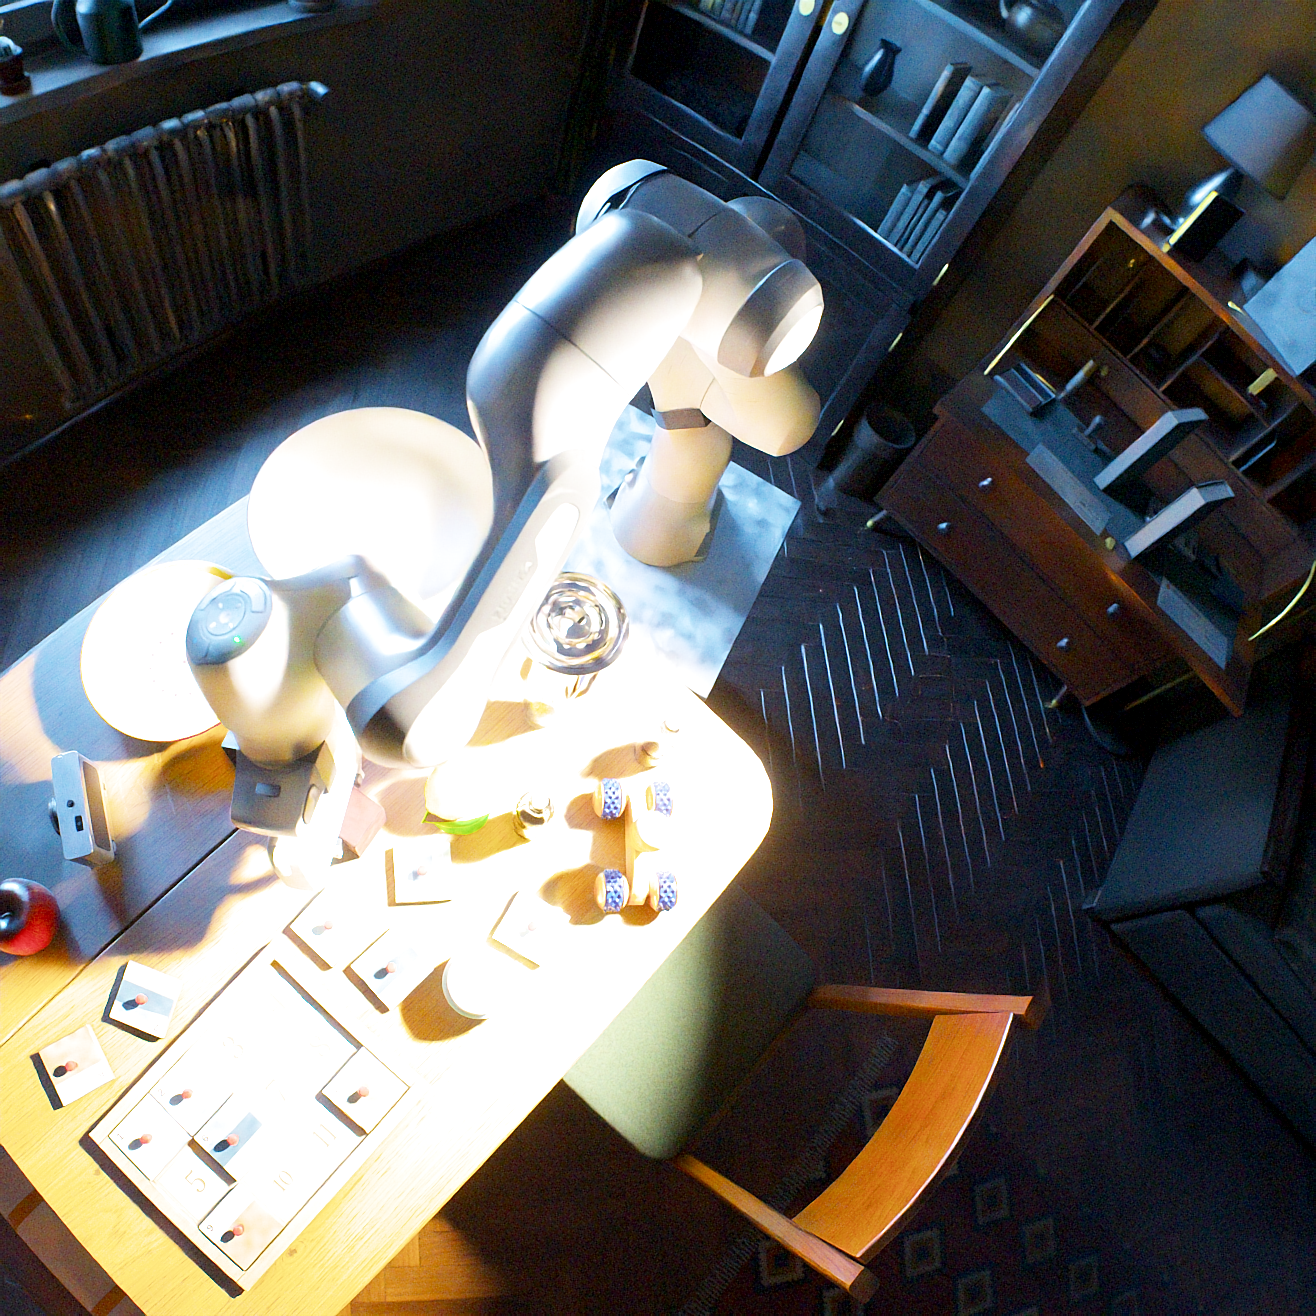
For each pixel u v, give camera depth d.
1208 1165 1.583
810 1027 1.507
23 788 0.646
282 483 0.817
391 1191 0.601
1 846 0.617
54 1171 0.515
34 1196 0.648
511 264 2.252
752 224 0.504
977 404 1.341
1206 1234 1.495
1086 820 1.935
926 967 1.630
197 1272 0.518
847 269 1.670
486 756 0.805
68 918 0.613
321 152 1.605
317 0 1.227
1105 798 1.987
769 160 1.591
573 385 0.450
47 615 1.414
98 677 0.678
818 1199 0.711
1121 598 1.663
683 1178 1.314
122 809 0.672
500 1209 1.209
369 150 1.715
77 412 1.592
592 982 0.737
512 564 0.460
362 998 0.670
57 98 0.979
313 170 1.632
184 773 0.706
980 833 1.819
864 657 1.945
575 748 0.836
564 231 2.356
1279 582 1.356
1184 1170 1.561
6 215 1.092
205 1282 0.517
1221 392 1.501
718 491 1.212
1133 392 1.482
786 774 1.742
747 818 0.856
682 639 1.087
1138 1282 1.398
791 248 0.570
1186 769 1.808
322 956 0.668
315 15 1.244
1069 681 1.939
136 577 0.725
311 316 1.953
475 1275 1.144
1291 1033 1.461
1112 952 1.781
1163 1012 1.746
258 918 0.672
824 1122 1.425
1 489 1.490
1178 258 1.137
